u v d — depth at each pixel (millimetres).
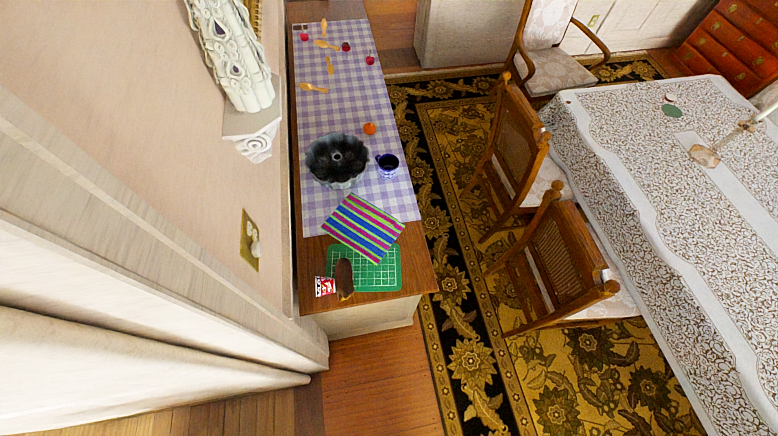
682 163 1481
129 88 391
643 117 1630
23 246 238
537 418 1581
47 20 289
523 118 1297
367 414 1572
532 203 1682
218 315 509
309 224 1236
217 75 667
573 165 1656
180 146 493
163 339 538
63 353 353
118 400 815
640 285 1359
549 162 1793
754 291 1177
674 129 1593
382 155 1319
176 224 451
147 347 474
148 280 355
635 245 1355
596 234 1575
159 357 500
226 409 1562
